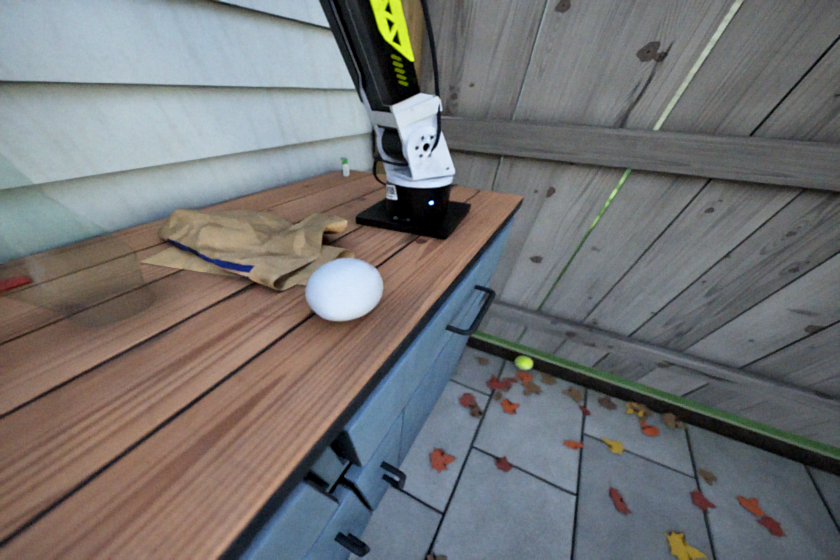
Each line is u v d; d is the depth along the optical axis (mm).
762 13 445
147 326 241
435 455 878
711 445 929
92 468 152
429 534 724
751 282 696
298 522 188
